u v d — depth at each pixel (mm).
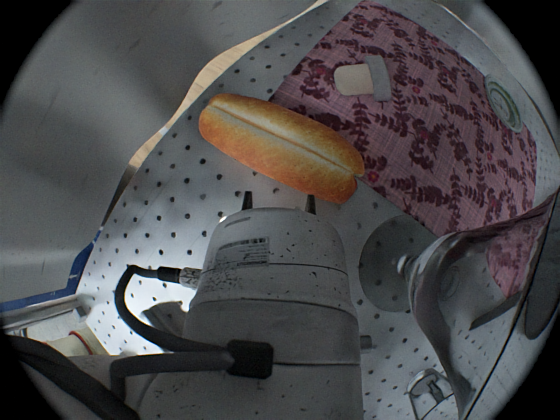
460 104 190
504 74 178
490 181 182
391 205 198
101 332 225
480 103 186
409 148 196
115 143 190
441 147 192
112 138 181
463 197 187
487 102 184
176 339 53
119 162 214
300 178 161
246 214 112
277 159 159
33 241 129
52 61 60
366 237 199
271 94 215
